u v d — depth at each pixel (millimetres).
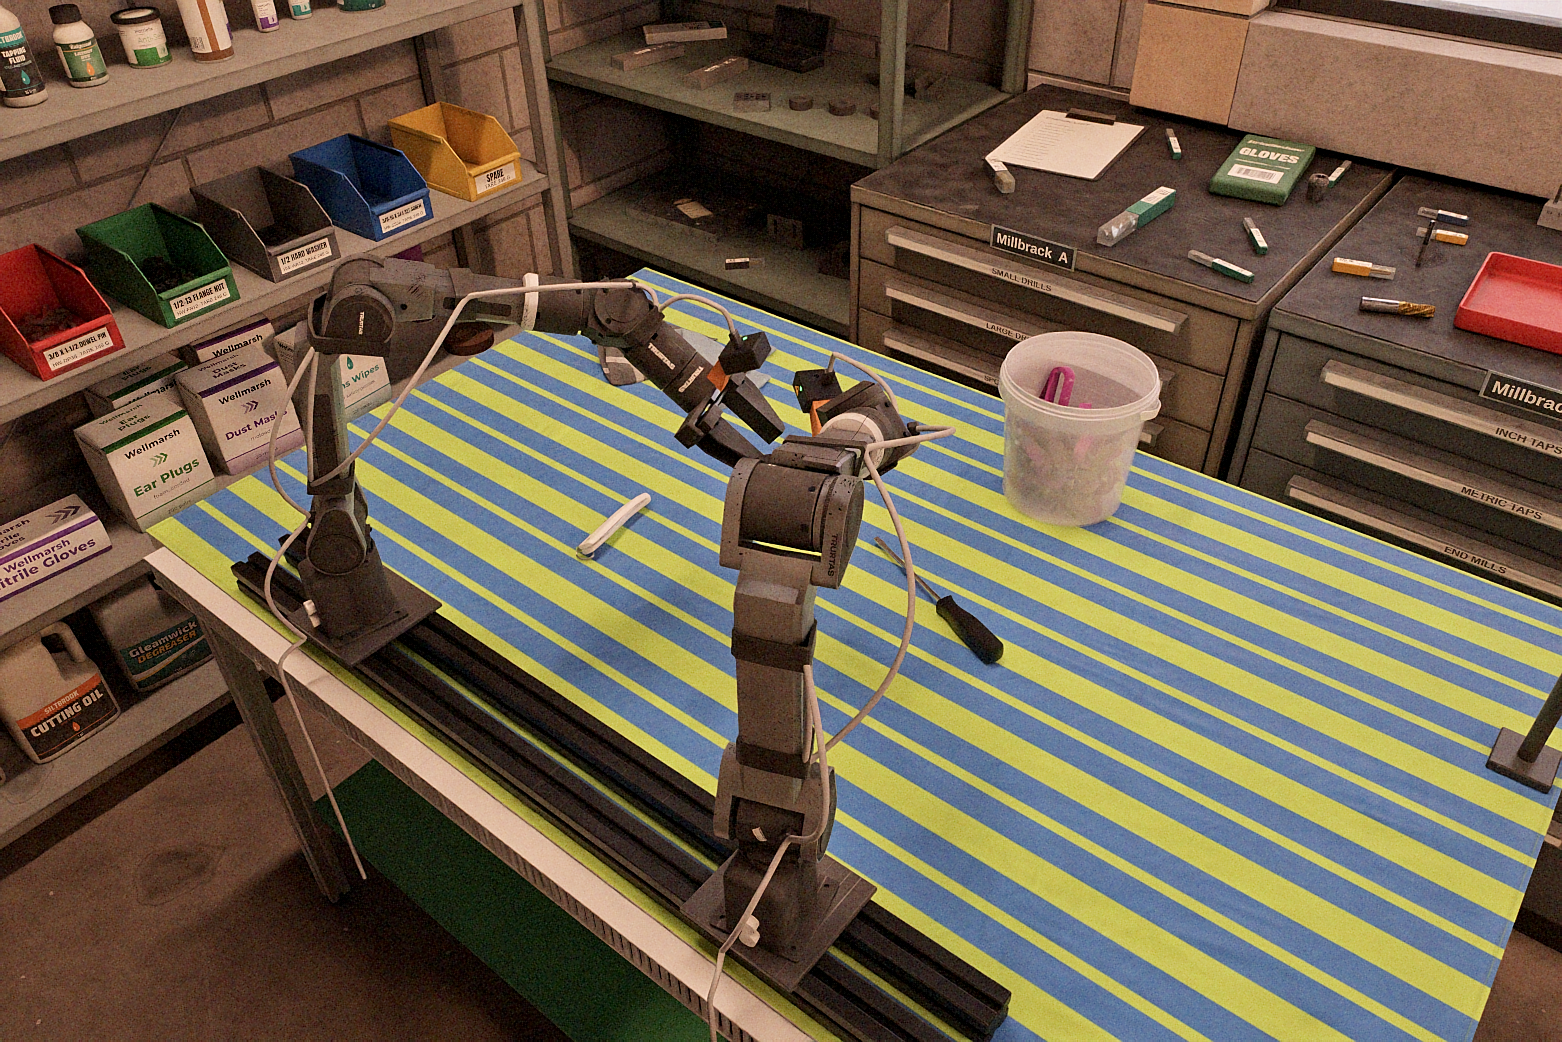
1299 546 1503
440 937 2064
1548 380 1554
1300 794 1195
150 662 2355
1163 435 1967
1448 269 1811
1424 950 1055
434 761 1263
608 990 1730
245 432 2302
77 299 2006
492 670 1318
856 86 2619
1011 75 2533
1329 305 1729
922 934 1037
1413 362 1634
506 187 2467
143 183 2266
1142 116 2364
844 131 2401
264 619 1443
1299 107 2151
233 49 2014
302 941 2064
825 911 1048
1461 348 1624
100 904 2132
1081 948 1066
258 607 1461
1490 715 1271
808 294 2695
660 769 1191
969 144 2266
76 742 2269
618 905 1117
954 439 1712
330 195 2294
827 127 2421
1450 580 1444
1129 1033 1002
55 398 1894
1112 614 1412
